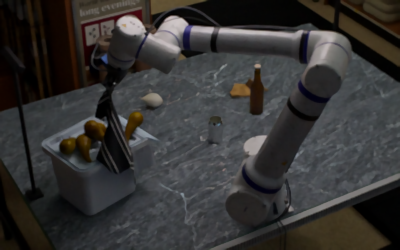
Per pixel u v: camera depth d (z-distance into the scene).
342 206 3.216
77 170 2.957
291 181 3.302
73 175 3.044
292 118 2.601
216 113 3.727
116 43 2.665
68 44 4.033
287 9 6.262
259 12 6.222
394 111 3.728
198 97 3.843
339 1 4.110
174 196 3.227
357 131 3.596
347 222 4.195
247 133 3.590
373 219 4.204
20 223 4.209
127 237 3.028
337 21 4.176
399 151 3.468
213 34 2.708
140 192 3.250
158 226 3.078
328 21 6.086
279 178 2.786
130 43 2.648
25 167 3.395
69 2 3.891
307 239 4.089
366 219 4.213
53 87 4.545
